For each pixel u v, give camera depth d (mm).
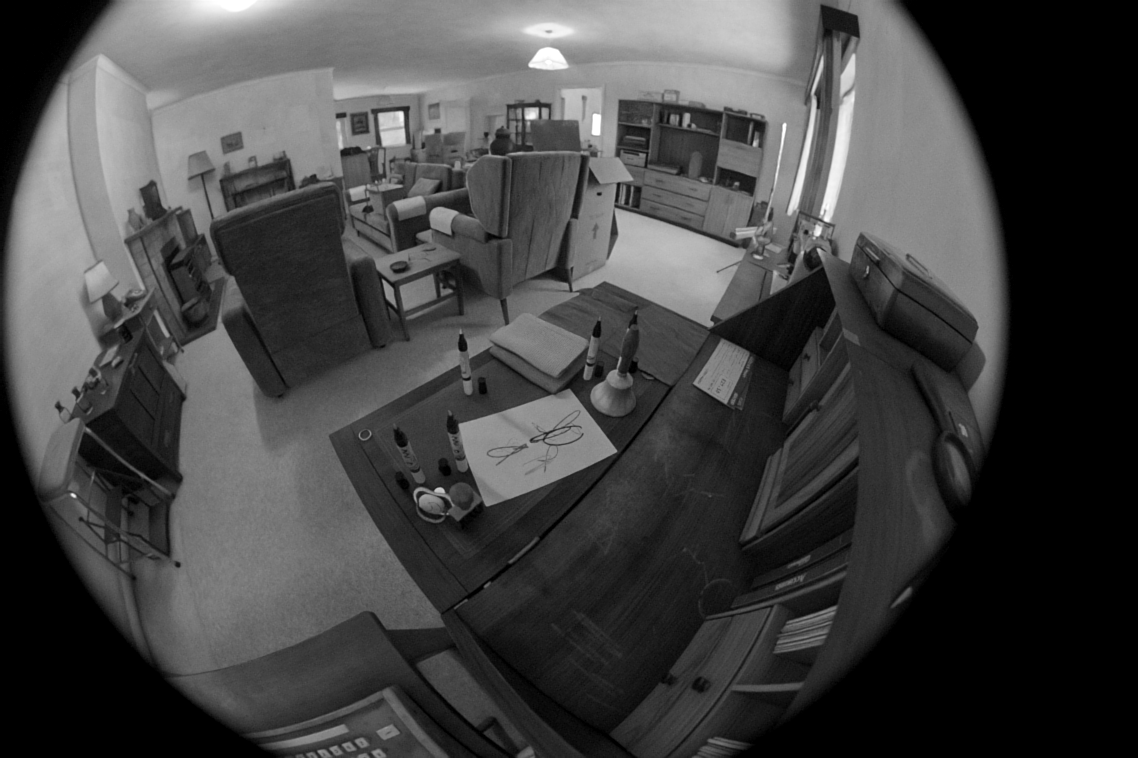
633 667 159
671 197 3771
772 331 528
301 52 2267
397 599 674
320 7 1399
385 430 451
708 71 2812
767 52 1662
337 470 1077
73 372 498
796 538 182
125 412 609
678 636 179
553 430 455
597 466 397
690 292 2328
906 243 304
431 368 1633
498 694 101
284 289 1146
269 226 958
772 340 533
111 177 831
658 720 76
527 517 337
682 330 661
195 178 2610
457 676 465
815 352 386
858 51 454
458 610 233
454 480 384
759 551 225
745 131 2859
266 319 1143
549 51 2702
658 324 684
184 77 1432
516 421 472
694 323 687
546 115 5147
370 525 895
